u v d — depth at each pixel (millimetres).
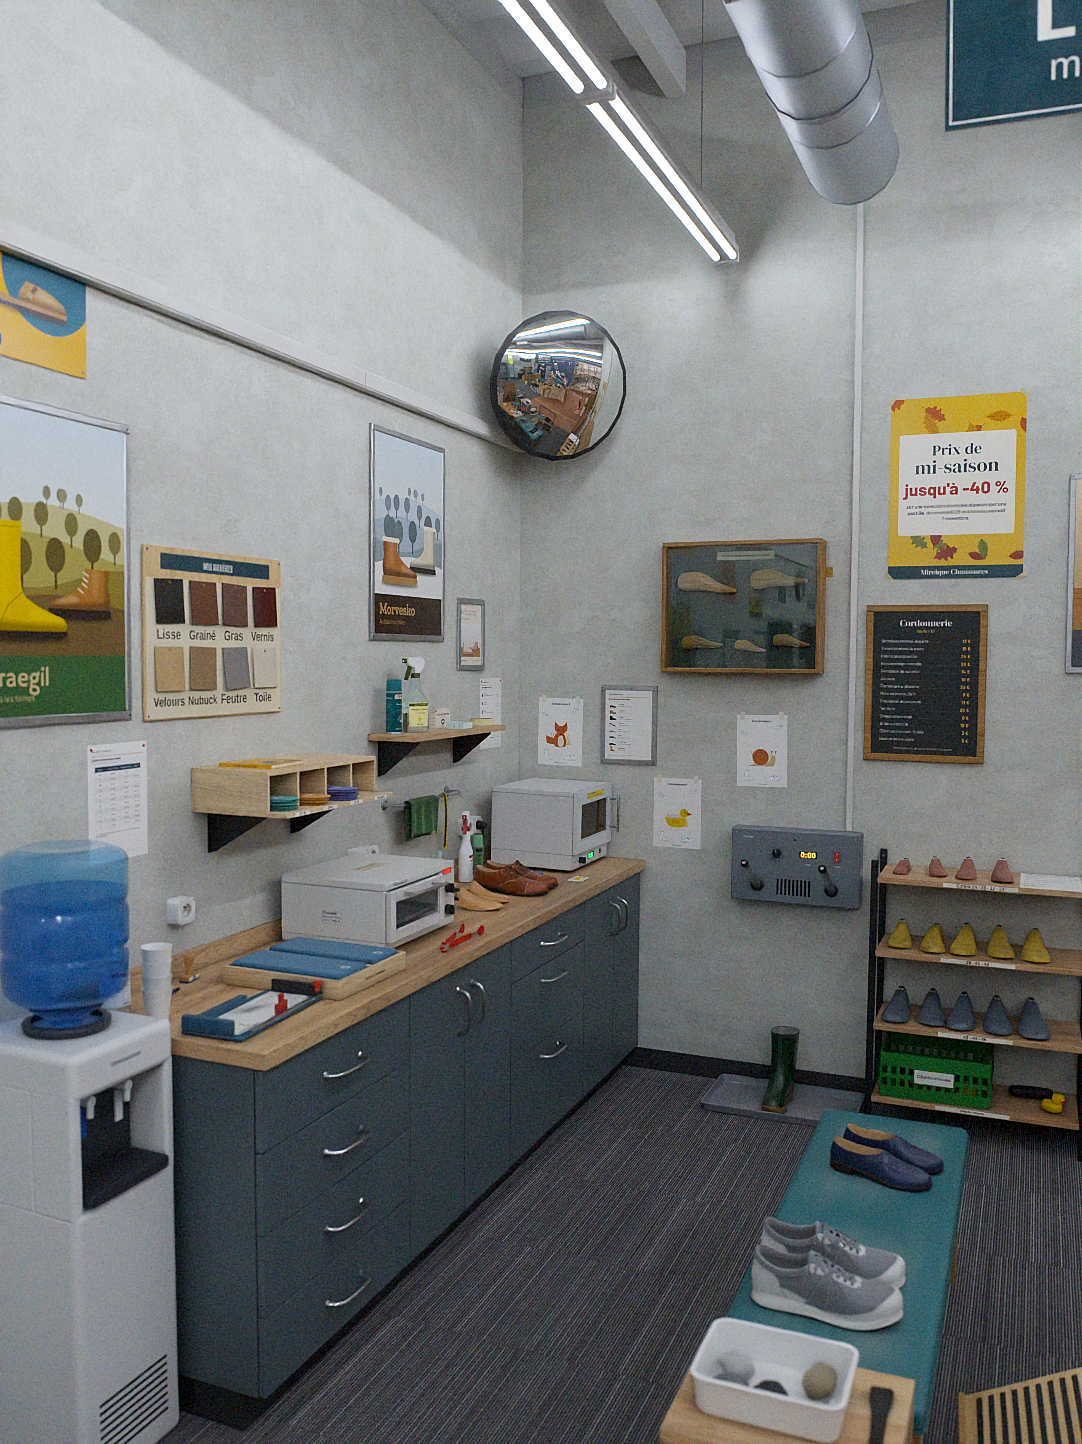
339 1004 2942
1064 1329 3105
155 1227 2583
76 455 2796
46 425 2707
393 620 4207
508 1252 3519
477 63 4706
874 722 4664
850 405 4654
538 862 4784
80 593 2823
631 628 5055
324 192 3739
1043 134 4330
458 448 4657
